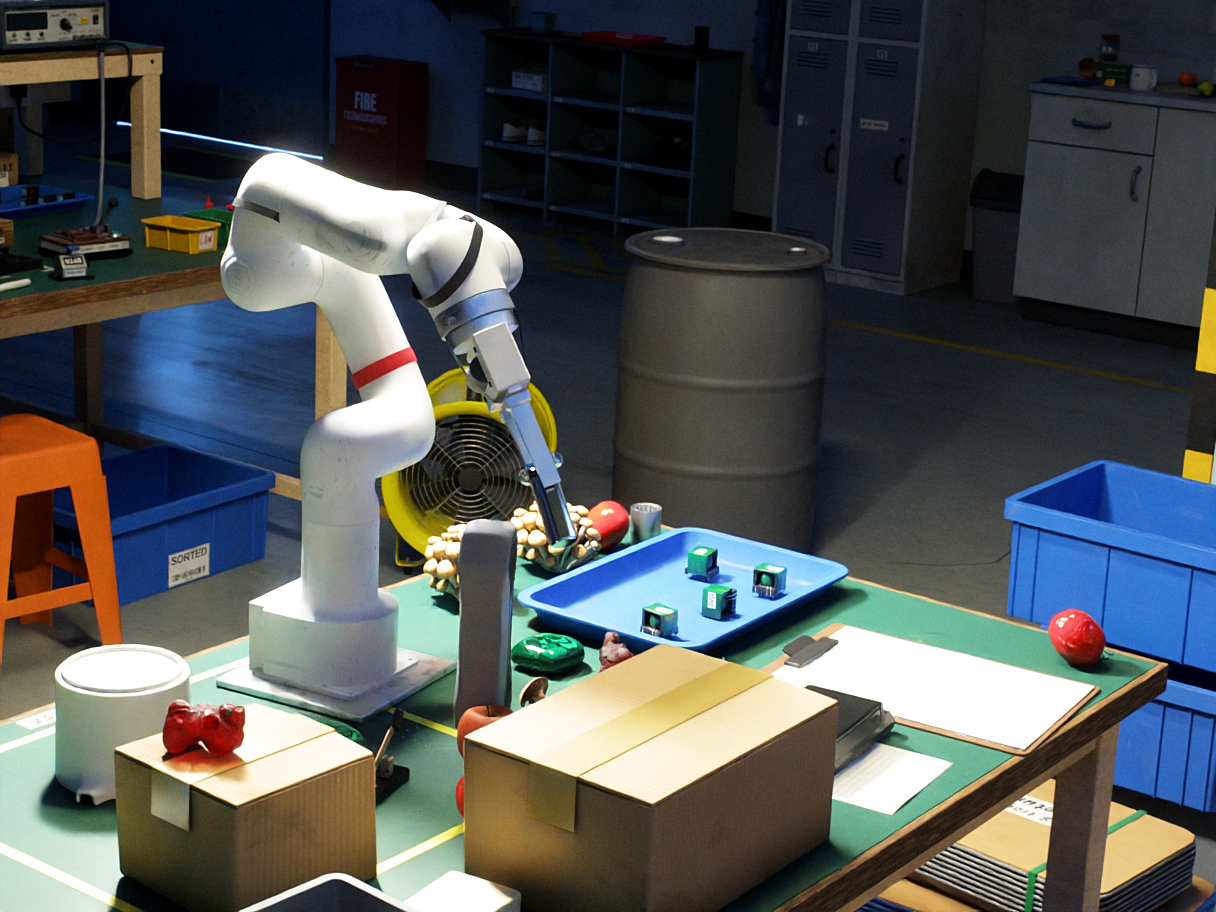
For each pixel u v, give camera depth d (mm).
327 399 4833
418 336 7173
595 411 6354
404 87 9876
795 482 4956
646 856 1748
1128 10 7925
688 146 8997
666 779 1780
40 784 2037
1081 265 7645
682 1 9098
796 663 2397
